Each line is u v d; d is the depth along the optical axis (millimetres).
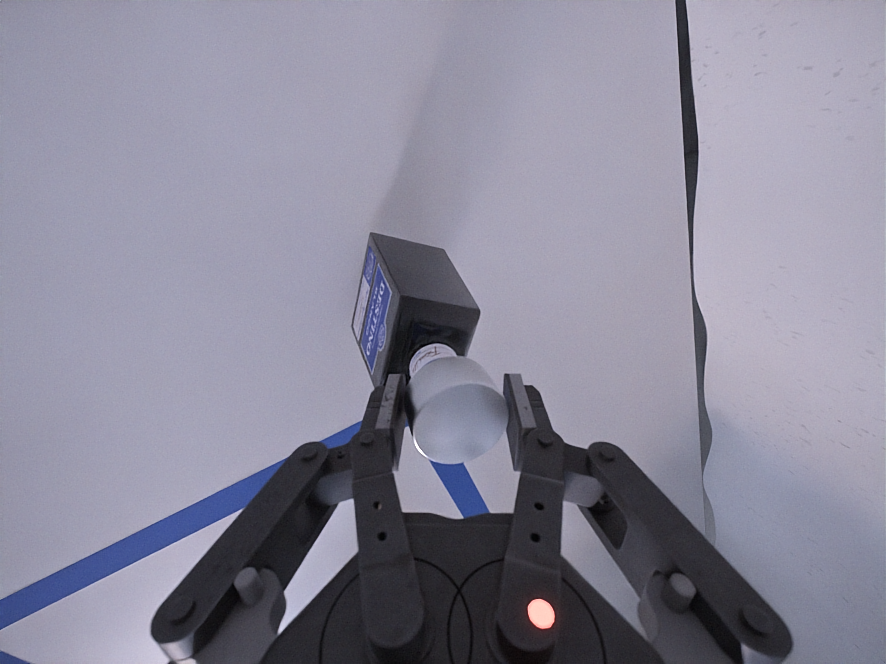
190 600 83
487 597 84
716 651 79
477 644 76
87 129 218
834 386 303
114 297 257
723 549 609
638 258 348
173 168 235
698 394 740
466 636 77
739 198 299
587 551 539
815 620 471
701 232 343
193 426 311
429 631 77
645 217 332
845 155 228
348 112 245
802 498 395
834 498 348
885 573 342
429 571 89
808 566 413
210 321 279
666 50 277
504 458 417
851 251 242
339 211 269
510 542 88
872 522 322
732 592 82
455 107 259
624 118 291
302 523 121
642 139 301
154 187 237
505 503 450
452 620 80
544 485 102
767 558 497
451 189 282
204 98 225
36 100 208
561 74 267
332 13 222
